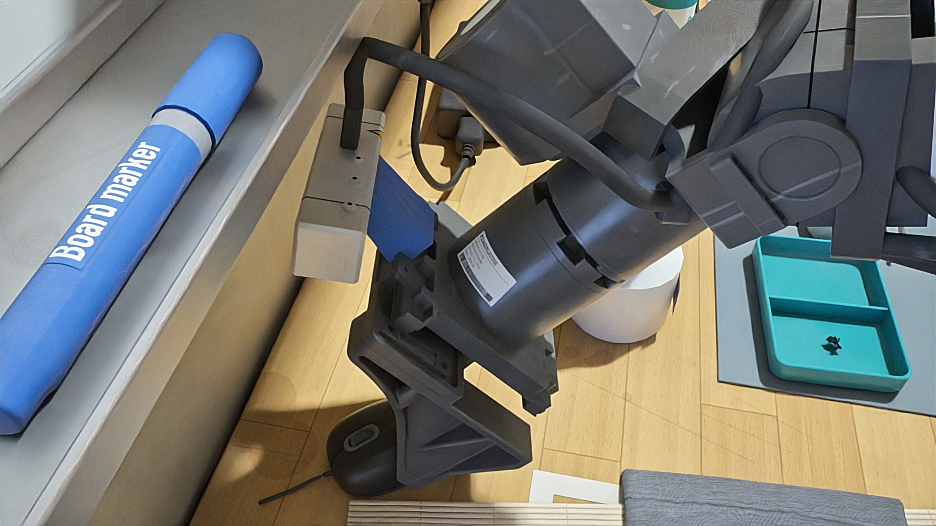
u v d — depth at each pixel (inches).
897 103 8.79
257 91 9.79
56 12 9.30
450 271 13.27
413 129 20.57
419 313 12.28
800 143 9.40
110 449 6.21
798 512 15.52
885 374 18.14
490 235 12.92
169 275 7.59
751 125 9.69
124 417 6.35
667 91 10.21
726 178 9.82
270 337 19.12
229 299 16.46
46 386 6.35
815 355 18.51
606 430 17.19
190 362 15.13
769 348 18.29
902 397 17.80
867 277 20.21
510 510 15.70
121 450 6.37
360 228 11.12
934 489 16.30
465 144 23.01
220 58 9.00
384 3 24.57
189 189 8.47
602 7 10.45
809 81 9.10
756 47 10.15
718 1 10.86
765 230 10.12
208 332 15.71
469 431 13.87
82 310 6.68
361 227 11.14
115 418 6.22
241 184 8.05
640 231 11.79
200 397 15.78
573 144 9.82
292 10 11.23
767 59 9.30
